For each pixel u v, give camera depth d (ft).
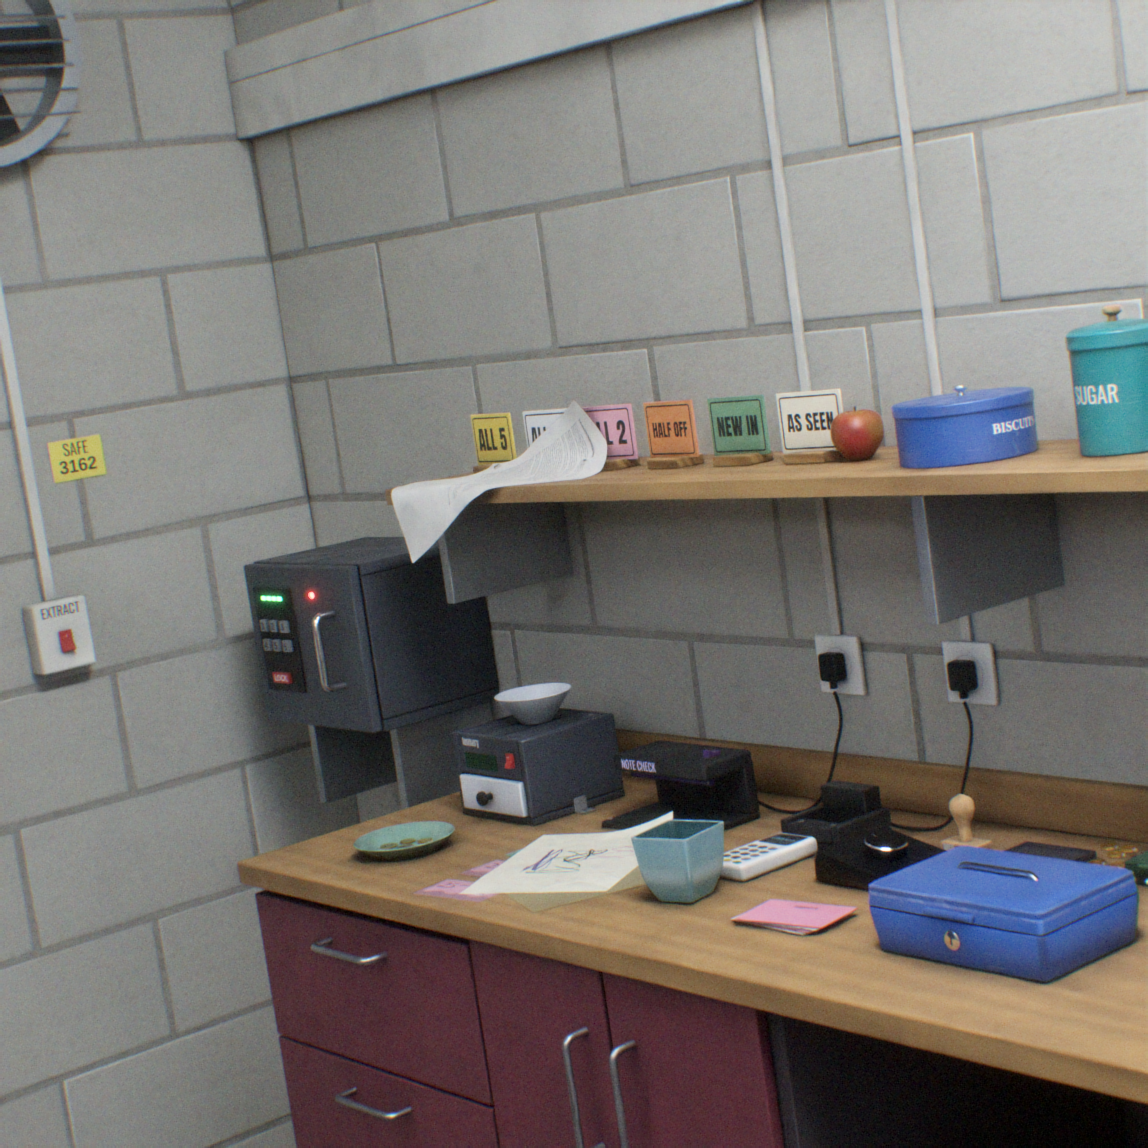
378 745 12.974
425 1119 10.009
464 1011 9.585
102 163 12.642
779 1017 8.071
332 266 12.844
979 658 9.502
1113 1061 6.738
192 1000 13.064
